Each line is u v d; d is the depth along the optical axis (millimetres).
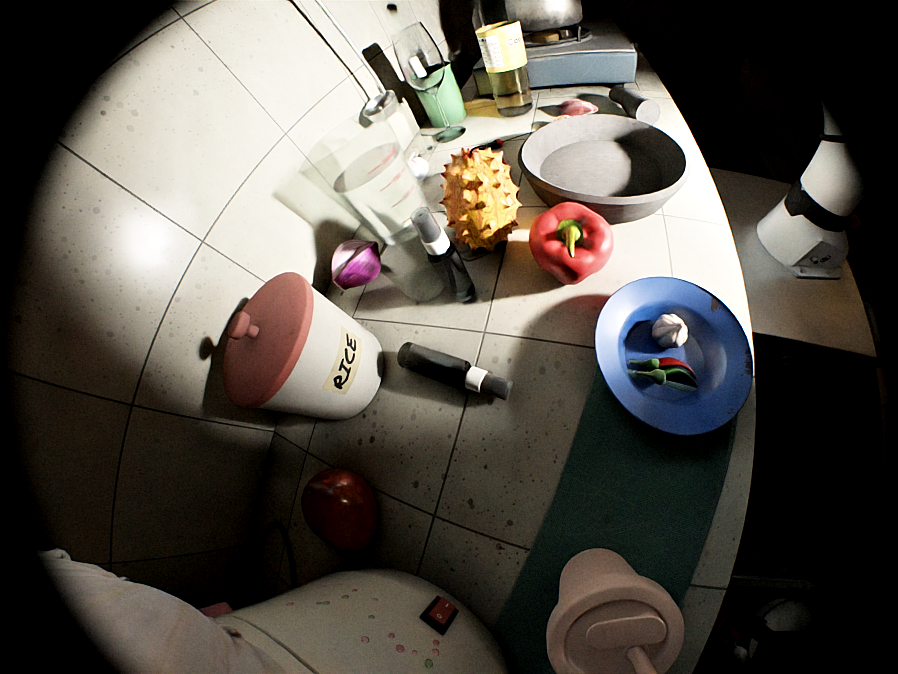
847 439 300
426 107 438
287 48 202
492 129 414
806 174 177
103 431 145
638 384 205
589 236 207
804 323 255
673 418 168
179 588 199
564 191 241
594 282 255
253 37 159
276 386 185
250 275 282
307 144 296
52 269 88
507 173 216
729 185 370
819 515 327
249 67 177
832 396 377
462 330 292
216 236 230
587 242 206
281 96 231
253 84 193
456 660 119
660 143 230
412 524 242
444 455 255
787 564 431
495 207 228
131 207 139
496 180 207
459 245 334
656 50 1200
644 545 165
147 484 185
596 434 210
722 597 122
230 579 273
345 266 342
